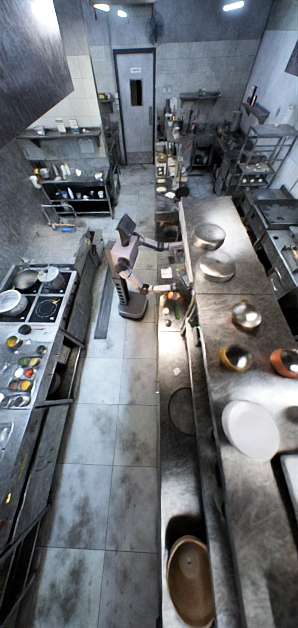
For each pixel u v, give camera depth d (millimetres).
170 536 968
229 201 1501
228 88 4145
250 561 496
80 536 1515
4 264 1886
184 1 3235
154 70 3933
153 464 1753
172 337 1586
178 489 1065
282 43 2983
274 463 605
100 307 2817
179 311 1729
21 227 2125
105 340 2463
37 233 2301
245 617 450
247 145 4014
